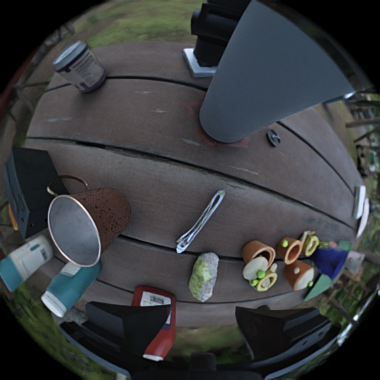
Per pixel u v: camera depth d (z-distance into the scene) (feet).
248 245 0.743
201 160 0.677
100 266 0.680
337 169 0.814
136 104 0.594
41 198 0.377
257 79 0.168
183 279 0.774
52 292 0.262
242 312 0.256
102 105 0.566
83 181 0.565
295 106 0.183
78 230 0.487
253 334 0.166
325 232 0.901
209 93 0.362
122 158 0.634
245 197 0.730
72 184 0.615
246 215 0.748
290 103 0.180
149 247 0.720
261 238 0.786
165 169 0.666
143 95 0.588
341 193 0.871
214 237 0.747
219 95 0.307
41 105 0.443
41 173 0.432
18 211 0.253
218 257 0.793
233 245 0.769
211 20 0.166
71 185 0.615
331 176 0.809
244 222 0.753
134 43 0.481
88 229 0.560
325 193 0.820
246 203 0.736
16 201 0.245
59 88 0.457
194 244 0.741
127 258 0.716
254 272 0.597
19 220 0.259
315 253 0.802
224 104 0.321
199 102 0.625
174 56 0.551
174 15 1.841
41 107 0.449
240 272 0.814
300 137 0.729
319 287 1.155
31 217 0.298
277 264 0.852
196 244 0.742
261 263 0.605
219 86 0.279
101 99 0.557
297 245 0.720
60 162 0.581
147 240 0.711
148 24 1.927
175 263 0.749
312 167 0.762
